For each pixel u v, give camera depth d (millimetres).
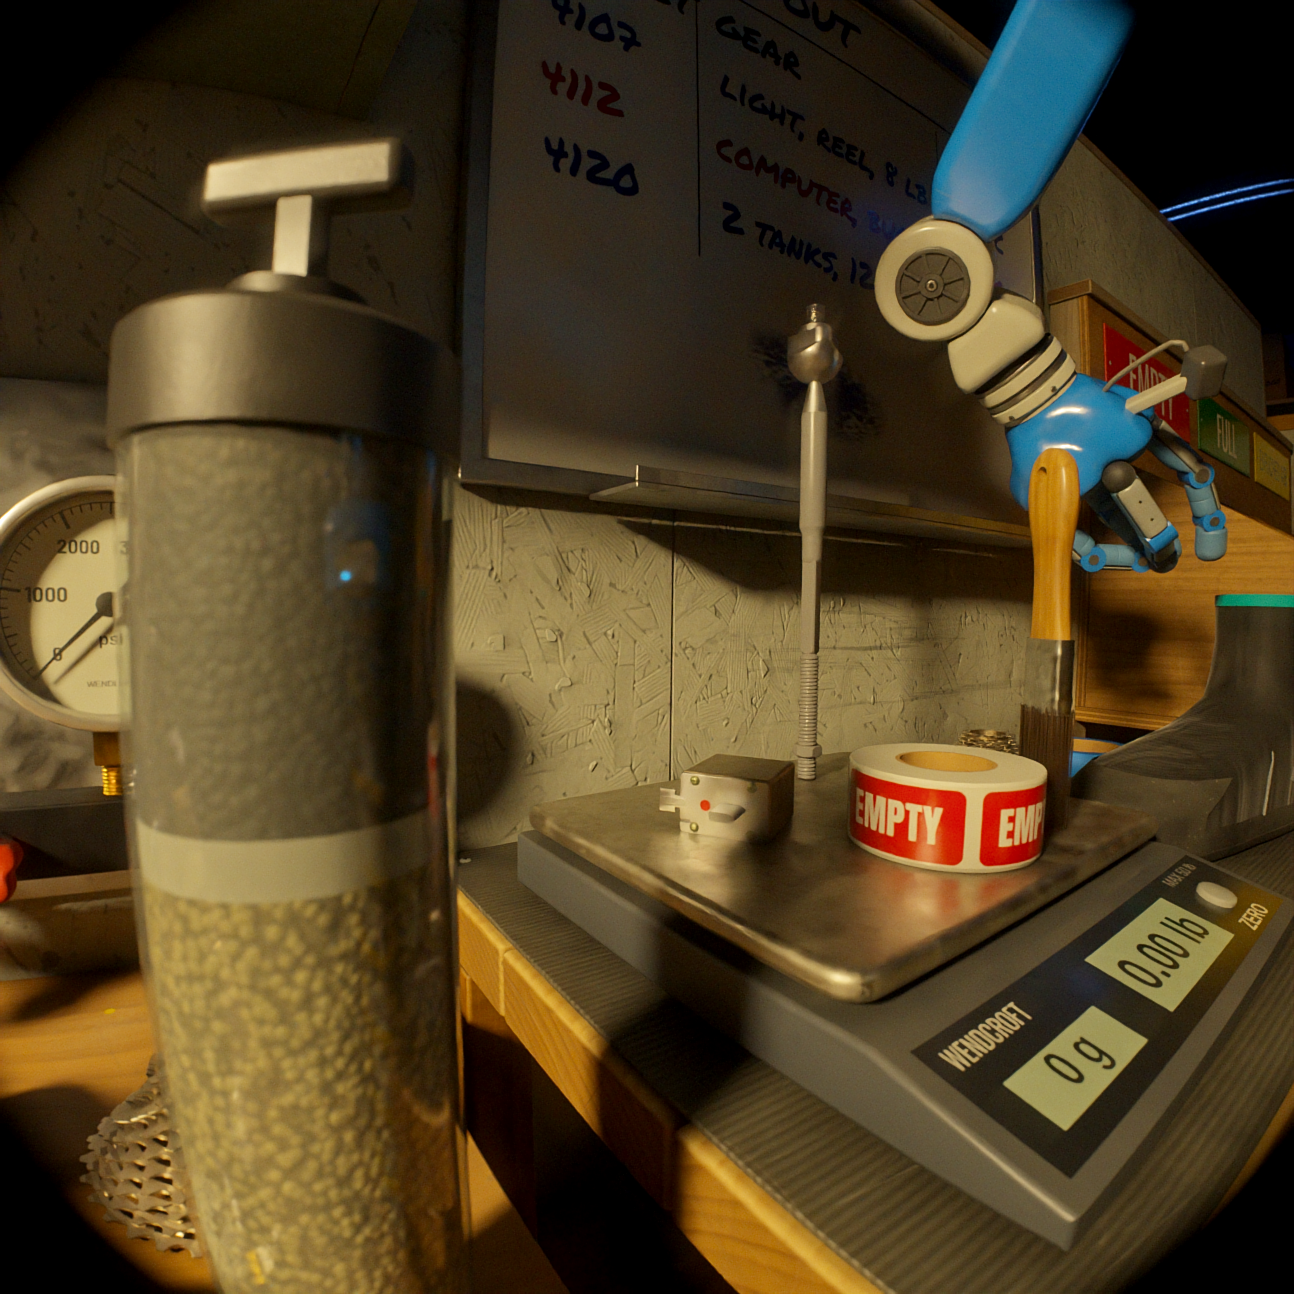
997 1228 158
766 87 554
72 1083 245
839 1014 208
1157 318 1068
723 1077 228
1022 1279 140
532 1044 295
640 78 486
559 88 451
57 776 327
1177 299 1127
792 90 571
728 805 322
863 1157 188
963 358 410
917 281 391
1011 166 341
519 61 433
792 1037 214
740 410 554
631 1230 429
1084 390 399
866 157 627
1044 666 332
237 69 331
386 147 116
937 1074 182
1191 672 724
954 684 759
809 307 424
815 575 431
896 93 651
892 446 661
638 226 493
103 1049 273
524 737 479
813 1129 201
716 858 299
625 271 489
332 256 392
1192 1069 188
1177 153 2634
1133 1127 166
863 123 624
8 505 308
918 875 279
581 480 475
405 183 119
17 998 298
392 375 107
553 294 460
